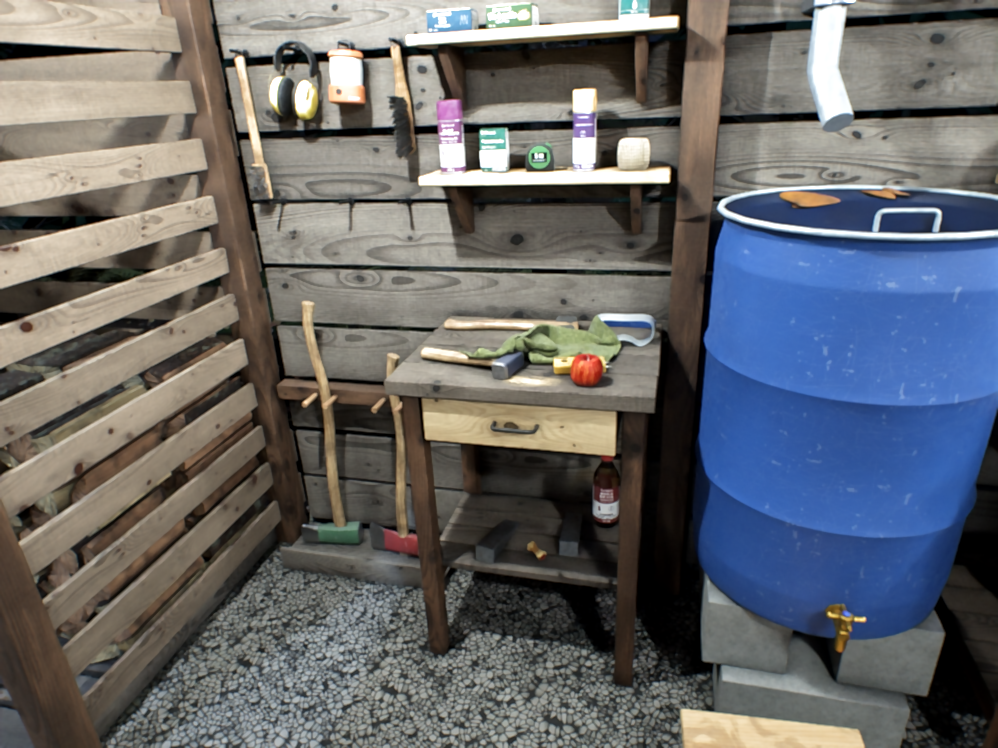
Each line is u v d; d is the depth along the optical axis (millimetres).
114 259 2219
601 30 1441
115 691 1670
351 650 1946
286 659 1926
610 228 1773
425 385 1527
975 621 1630
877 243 1089
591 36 1525
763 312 1245
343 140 1859
